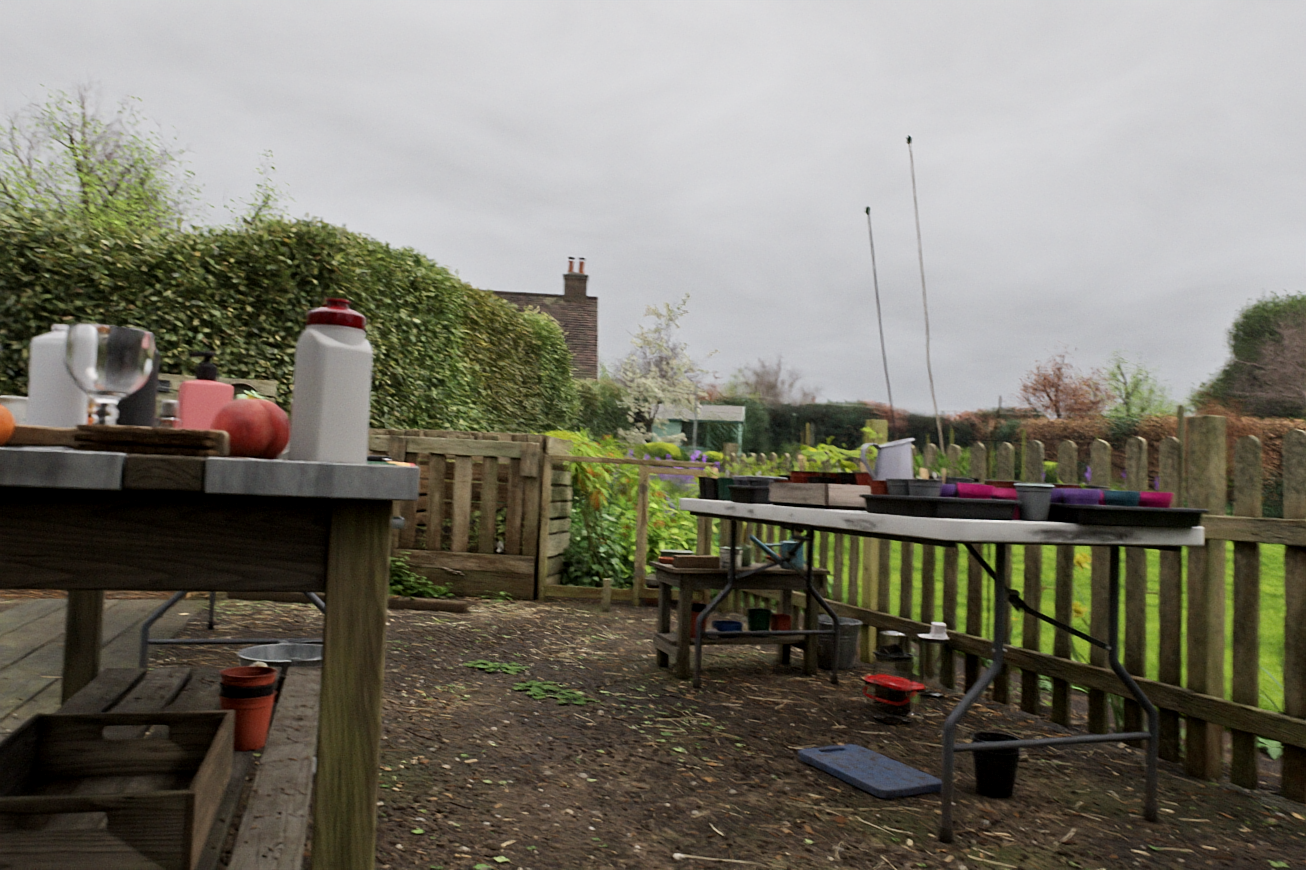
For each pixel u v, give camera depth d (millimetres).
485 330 13102
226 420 1178
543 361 15757
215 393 1584
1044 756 2907
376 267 9826
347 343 1175
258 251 8548
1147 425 23312
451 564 6253
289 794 1539
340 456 1164
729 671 4084
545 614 5594
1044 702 3641
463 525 6282
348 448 1173
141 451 1073
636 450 18642
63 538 1015
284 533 1085
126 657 3799
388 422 9971
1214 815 2399
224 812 1442
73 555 1017
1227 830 2286
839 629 4205
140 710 2013
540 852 2009
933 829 2244
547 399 16140
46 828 1286
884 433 4481
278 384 8461
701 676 3939
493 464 6284
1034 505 2203
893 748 2948
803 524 2818
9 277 7784
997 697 3552
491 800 2322
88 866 1136
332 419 1158
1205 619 2737
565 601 6200
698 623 3699
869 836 2184
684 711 3315
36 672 3450
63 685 2319
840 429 29264
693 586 3923
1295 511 2499
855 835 2188
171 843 1166
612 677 3868
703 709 3368
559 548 6239
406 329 10482
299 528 1090
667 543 7158
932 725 3259
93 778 1503
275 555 1081
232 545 1067
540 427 15850
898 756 2864
